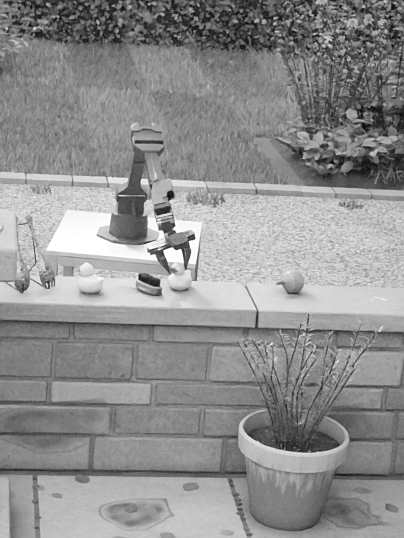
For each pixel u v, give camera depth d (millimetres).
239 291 4282
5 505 3817
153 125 4375
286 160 8005
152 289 4170
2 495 3871
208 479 4282
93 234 4614
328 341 4100
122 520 3992
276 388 3962
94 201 6840
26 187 6988
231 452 4304
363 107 8067
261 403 4266
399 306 4267
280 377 4243
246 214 6834
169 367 4189
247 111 9235
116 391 4187
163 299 4156
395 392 4307
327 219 6864
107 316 4079
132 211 4558
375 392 4299
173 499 4139
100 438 4234
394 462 4392
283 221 6766
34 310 4045
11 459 4217
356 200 7194
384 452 4368
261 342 4200
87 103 8958
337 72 8062
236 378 4225
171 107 9197
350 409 4316
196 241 4631
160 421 4243
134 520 3994
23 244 6083
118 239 4552
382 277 6041
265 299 4230
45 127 8302
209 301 4171
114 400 4195
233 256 6160
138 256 4425
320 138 7578
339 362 3982
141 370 4181
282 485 3934
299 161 7950
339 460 3942
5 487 3917
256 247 6318
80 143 7867
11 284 4176
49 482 4179
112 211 4598
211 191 7177
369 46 7651
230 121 8839
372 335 3861
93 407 4197
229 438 4296
